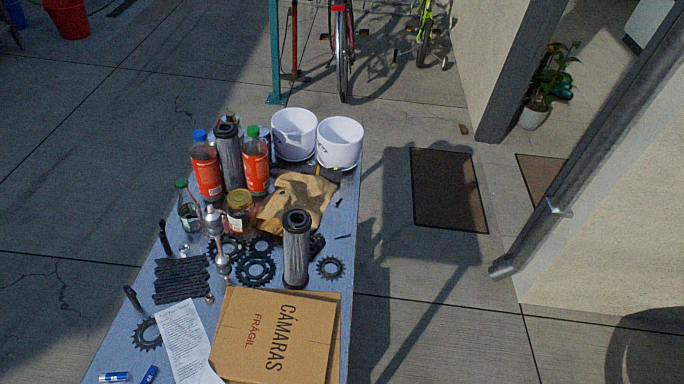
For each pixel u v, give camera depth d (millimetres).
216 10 3985
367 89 3137
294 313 836
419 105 3025
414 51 3660
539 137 2838
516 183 2475
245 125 2698
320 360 772
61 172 2268
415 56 3591
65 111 2663
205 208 1033
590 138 1462
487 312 1833
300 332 808
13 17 3296
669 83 1151
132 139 2512
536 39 2208
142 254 1922
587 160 1354
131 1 3972
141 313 843
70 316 1685
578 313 1865
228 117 1016
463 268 1996
